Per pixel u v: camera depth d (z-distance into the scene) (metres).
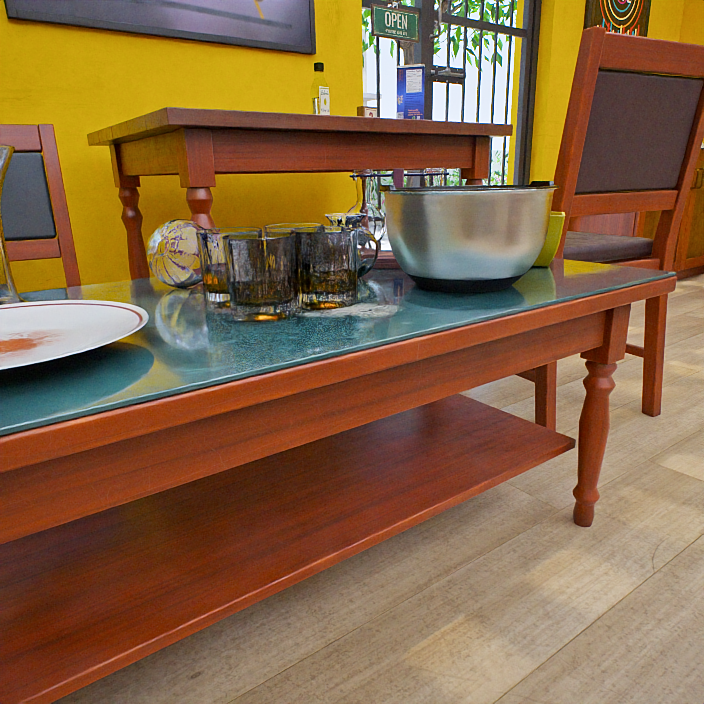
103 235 1.779
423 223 0.720
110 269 1.815
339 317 0.650
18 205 1.287
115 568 0.706
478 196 0.684
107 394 0.430
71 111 1.650
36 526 0.455
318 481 0.898
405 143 1.462
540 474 1.213
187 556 0.726
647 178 1.262
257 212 2.068
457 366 0.714
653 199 1.293
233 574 0.691
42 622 0.622
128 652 0.581
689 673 0.726
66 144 1.662
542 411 1.296
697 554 0.950
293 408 0.579
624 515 1.062
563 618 0.820
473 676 0.729
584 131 1.106
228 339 0.571
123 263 1.834
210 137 1.152
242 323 0.633
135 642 0.592
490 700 0.695
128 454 0.487
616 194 1.228
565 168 1.131
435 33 6.838
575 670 0.734
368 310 0.681
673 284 0.887
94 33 1.639
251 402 0.481
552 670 0.735
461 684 0.718
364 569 0.932
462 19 2.535
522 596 0.865
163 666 0.755
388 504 0.830
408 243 0.749
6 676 0.555
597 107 1.113
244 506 0.834
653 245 1.401
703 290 3.009
